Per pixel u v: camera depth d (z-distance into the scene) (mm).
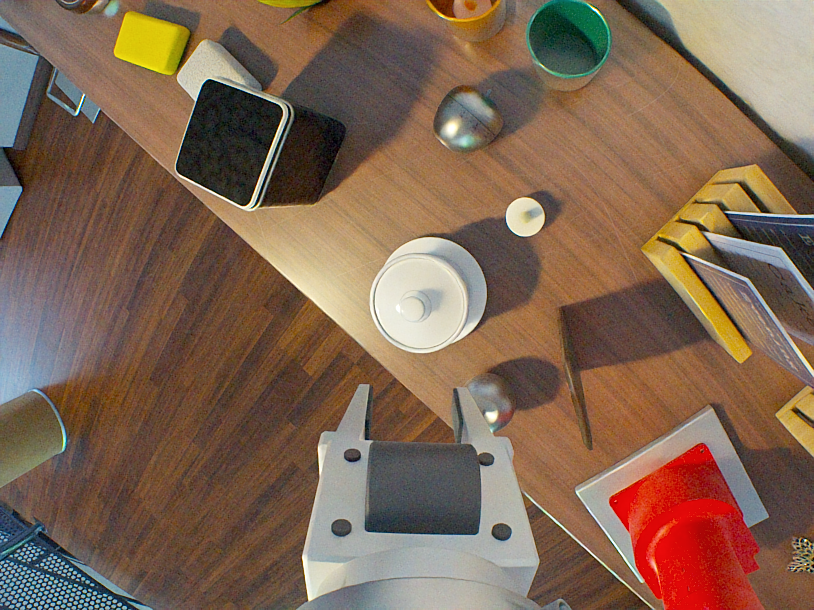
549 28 377
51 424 2283
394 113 456
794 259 250
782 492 426
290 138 386
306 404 1709
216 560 2218
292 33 459
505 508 141
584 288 448
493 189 449
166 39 475
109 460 2277
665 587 352
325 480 153
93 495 2469
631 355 451
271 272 1588
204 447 1968
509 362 499
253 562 2116
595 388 475
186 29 483
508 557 123
